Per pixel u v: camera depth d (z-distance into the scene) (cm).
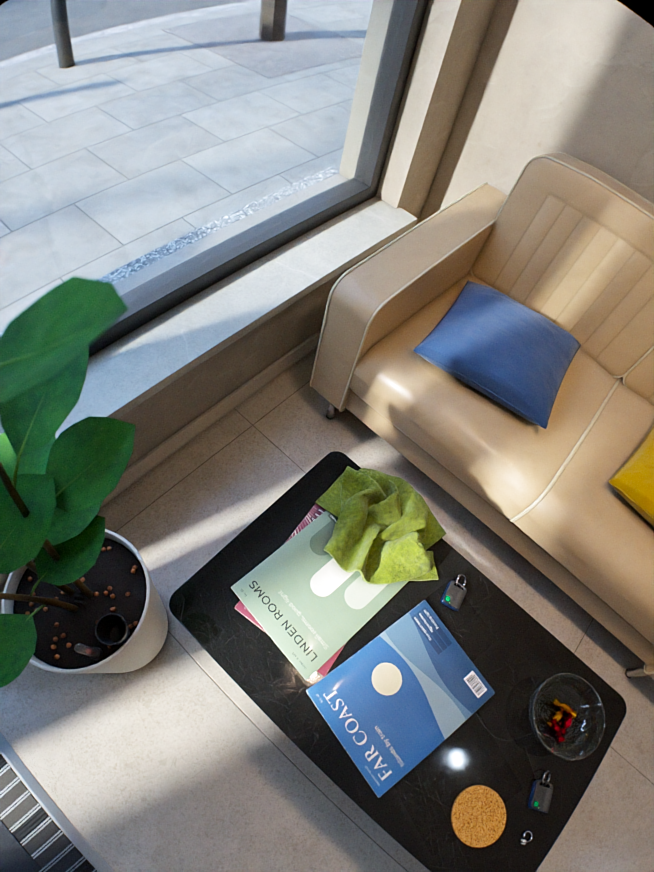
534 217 119.0
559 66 105.3
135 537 130.0
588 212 110.1
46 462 58.5
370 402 124.9
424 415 113.7
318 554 89.7
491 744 77.8
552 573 119.2
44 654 79.1
